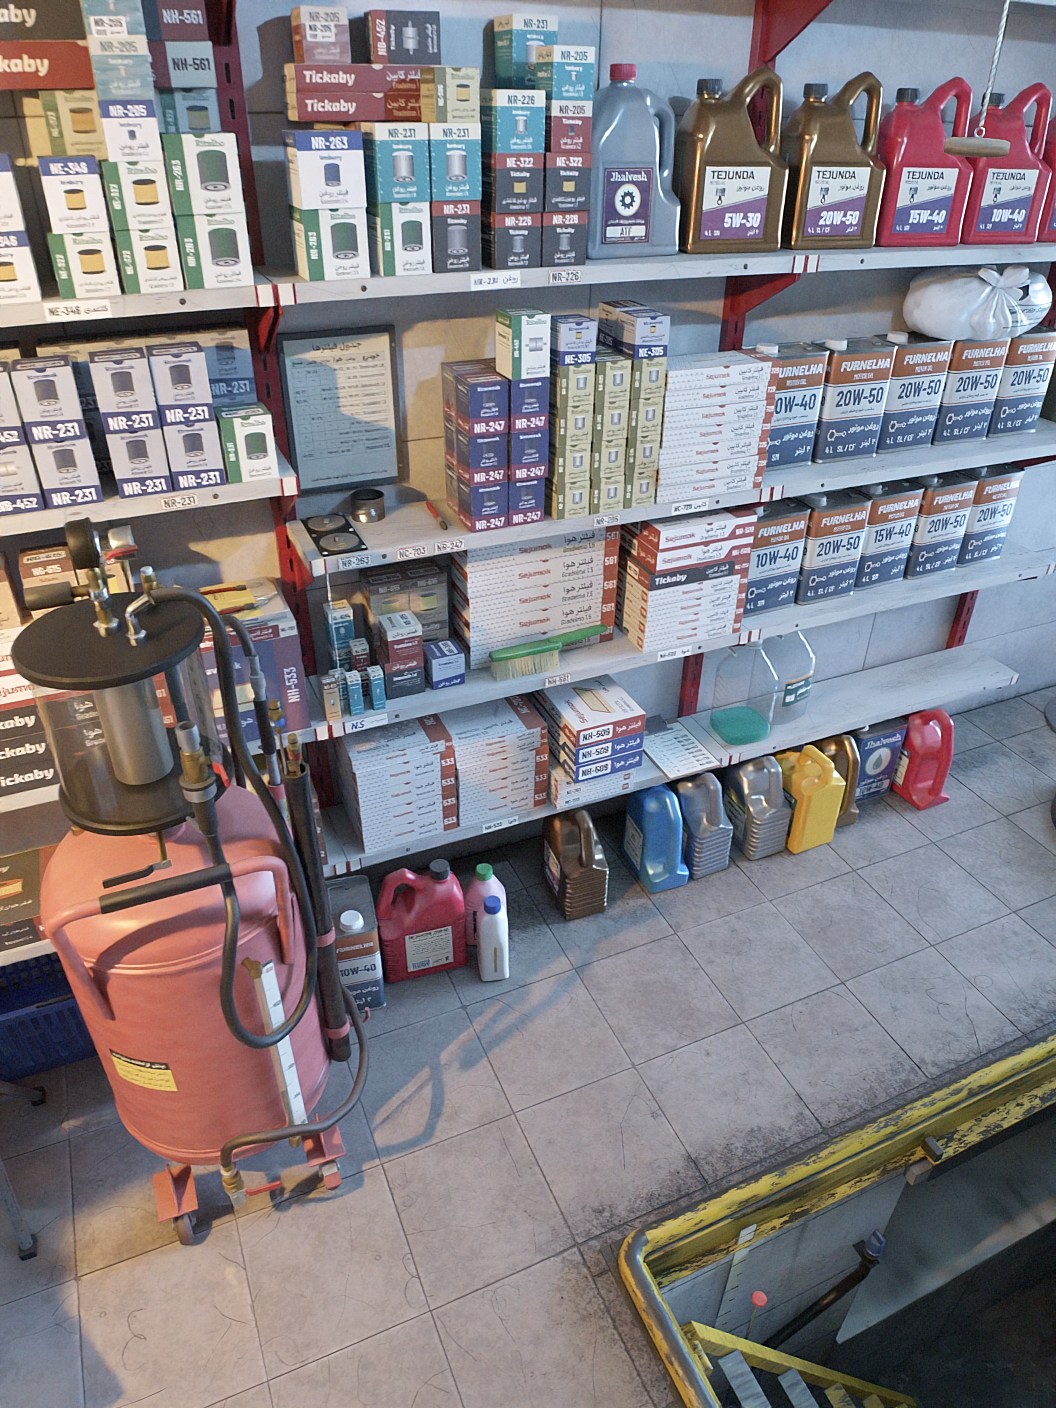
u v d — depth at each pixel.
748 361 1.882
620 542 2.172
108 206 1.325
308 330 1.716
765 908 2.422
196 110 1.398
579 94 1.482
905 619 2.827
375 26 1.435
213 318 1.640
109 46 1.208
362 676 1.961
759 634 2.270
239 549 1.873
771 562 2.251
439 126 1.424
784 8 1.687
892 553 2.427
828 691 2.724
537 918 2.384
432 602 2.014
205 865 1.427
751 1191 1.749
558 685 2.280
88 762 1.438
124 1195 1.761
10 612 1.583
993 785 2.865
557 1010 2.145
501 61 1.579
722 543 2.087
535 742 2.171
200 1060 1.498
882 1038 2.087
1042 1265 3.018
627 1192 1.786
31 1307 1.586
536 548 1.989
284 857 1.511
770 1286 1.989
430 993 2.181
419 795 2.101
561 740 2.219
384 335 1.769
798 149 1.766
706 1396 1.460
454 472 1.847
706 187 1.707
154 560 1.813
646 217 1.687
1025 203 1.997
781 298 2.087
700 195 1.712
